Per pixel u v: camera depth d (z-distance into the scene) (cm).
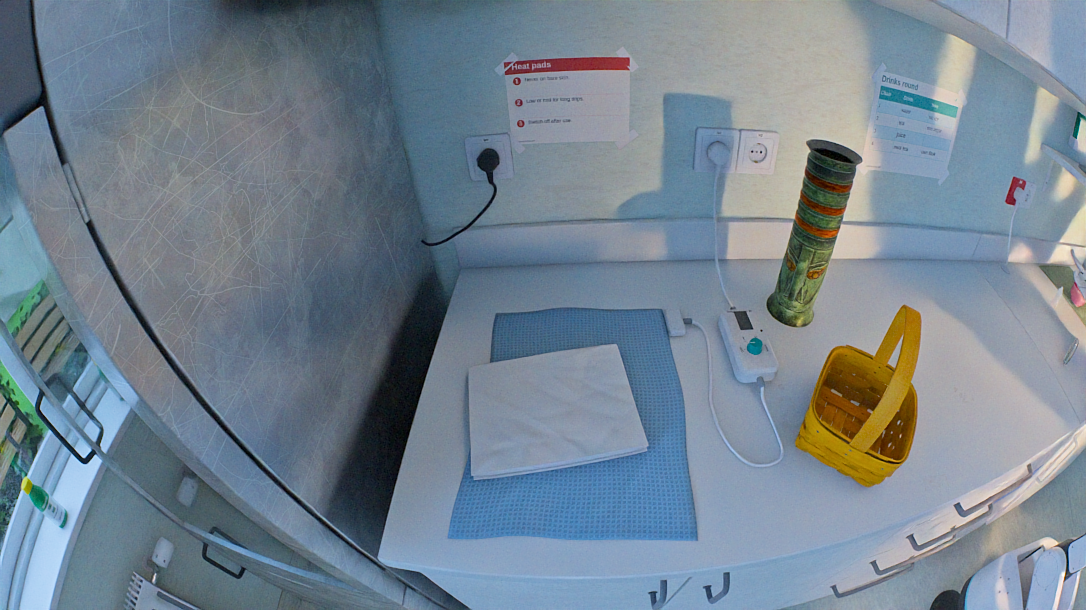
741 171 70.3
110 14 11.8
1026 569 48.0
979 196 64.9
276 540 60.3
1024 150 52.8
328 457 43.5
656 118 66.7
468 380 63.8
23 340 25.6
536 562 42.0
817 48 54.5
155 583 48.6
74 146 12.2
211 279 27.4
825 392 54.0
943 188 66.1
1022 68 32.1
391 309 64.3
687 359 63.2
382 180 60.9
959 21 25.3
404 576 58.2
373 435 55.4
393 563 42.3
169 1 17.0
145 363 19.9
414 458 53.5
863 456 38.1
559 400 57.0
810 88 59.4
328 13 40.6
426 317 79.7
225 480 26.6
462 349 69.0
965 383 49.1
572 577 40.4
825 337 63.0
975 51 44.0
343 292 50.0
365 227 55.9
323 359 44.7
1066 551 28.8
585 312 73.3
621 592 53.4
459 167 74.4
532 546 43.5
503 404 57.4
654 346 65.7
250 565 64.9
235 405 29.4
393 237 65.4
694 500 45.8
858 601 87.7
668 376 60.9
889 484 40.9
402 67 62.1
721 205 76.4
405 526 45.8
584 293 77.5
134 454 49.7
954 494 36.0
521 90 64.9
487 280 83.0
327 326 46.0
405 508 47.7
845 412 51.1
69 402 35.1
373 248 58.5
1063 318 51.7
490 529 45.1
